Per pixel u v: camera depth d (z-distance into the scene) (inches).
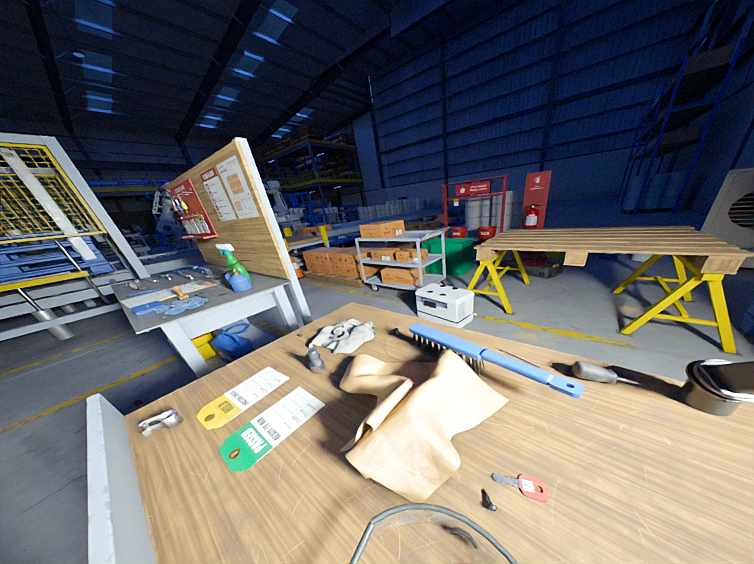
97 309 91.23
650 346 55.13
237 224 46.54
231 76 551.59
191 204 56.82
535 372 13.56
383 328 24.57
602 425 12.39
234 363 21.37
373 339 22.74
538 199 131.60
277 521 9.95
